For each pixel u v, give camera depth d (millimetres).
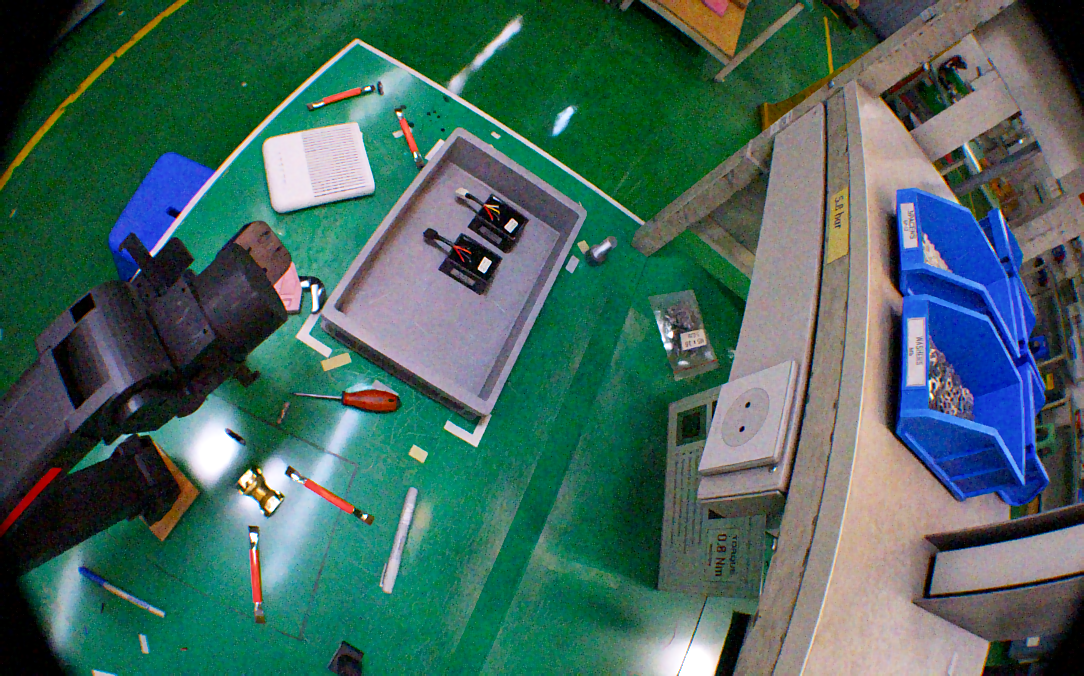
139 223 853
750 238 876
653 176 2217
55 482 191
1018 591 213
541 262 843
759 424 379
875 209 409
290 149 681
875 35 5591
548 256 850
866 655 258
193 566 502
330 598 573
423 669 593
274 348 633
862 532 281
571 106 2131
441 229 782
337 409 651
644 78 2430
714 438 420
